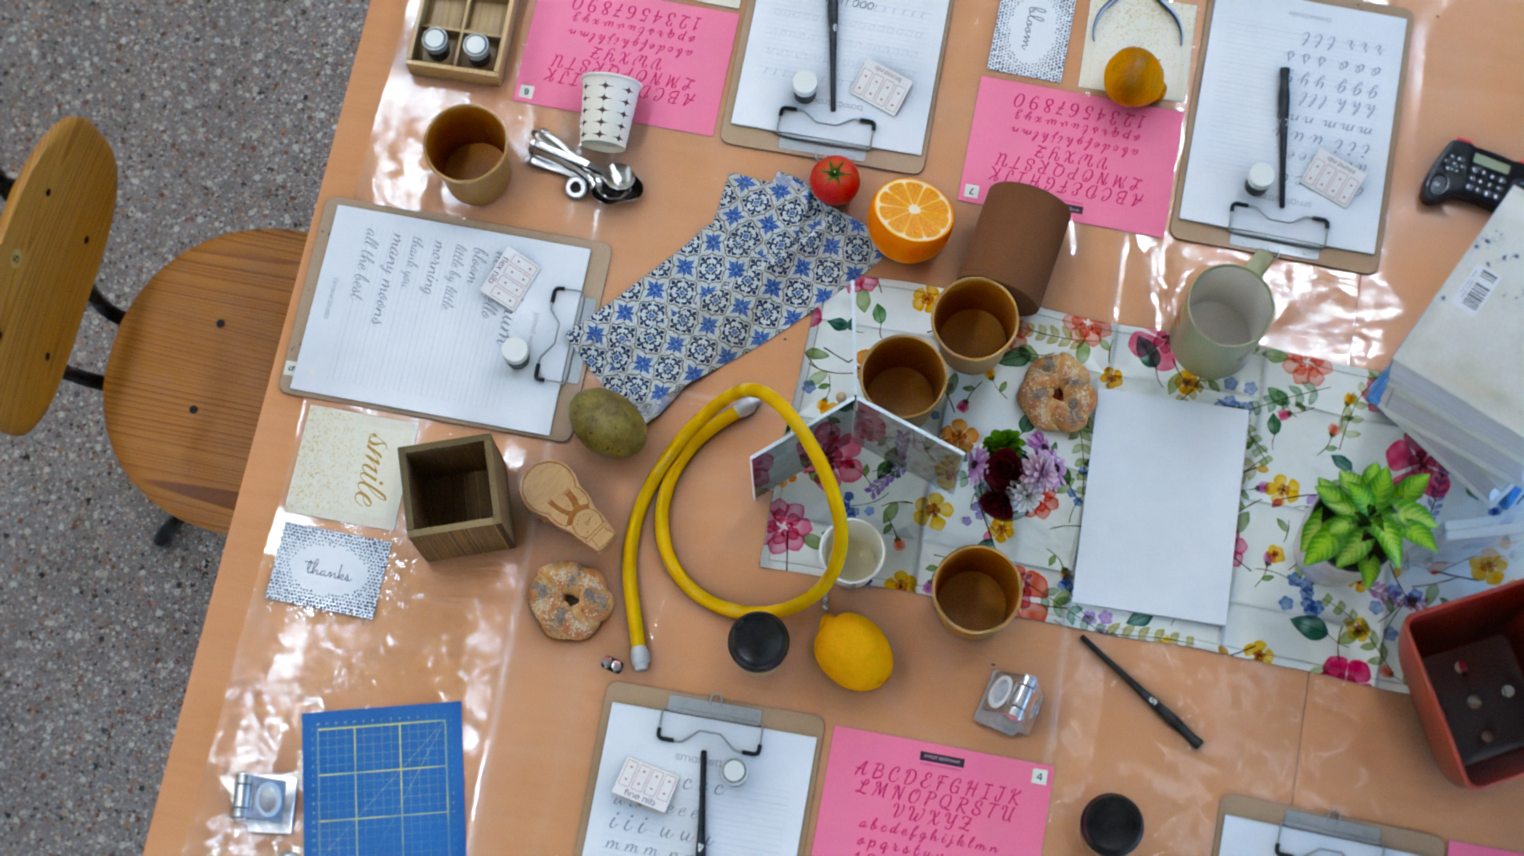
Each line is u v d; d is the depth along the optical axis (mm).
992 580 2398
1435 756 2322
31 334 2561
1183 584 2394
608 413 2388
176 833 2342
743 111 2553
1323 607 2394
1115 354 2473
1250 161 2530
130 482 3233
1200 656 2382
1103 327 2482
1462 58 2568
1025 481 2299
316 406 2466
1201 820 2335
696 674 2382
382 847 2333
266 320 2815
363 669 2387
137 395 2790
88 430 3255
